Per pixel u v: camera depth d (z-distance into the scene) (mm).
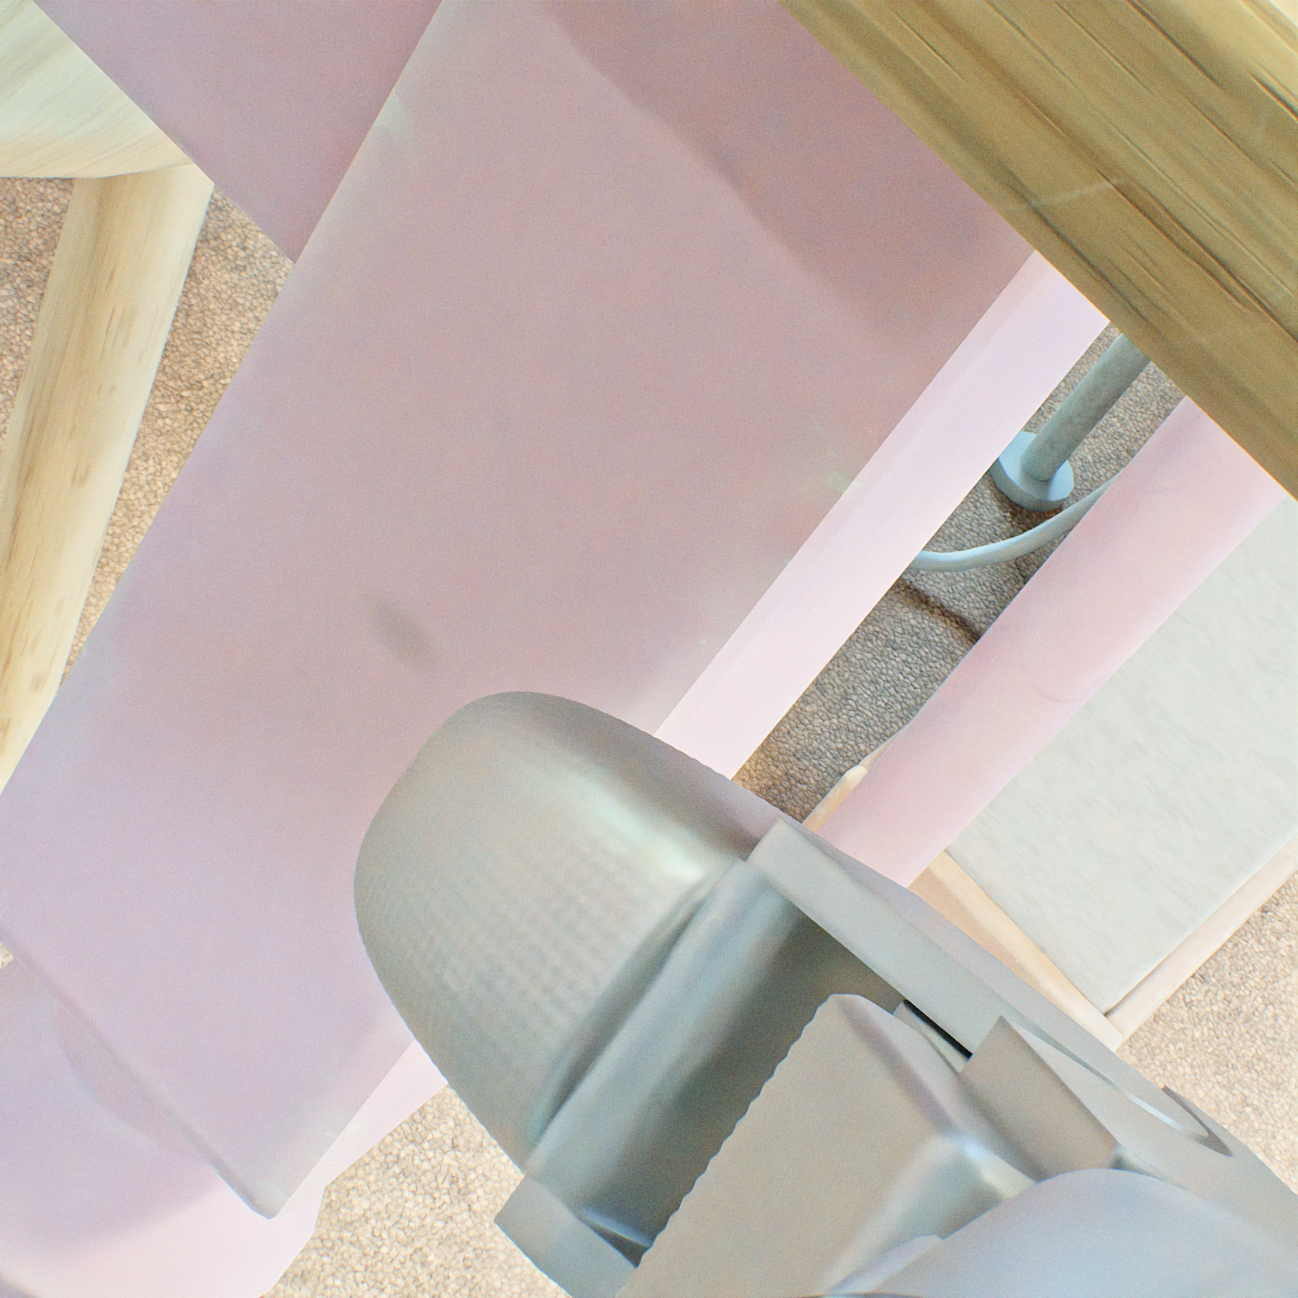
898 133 230
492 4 246
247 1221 361
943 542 1316
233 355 1206
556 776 189
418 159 257
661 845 181
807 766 1214
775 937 177
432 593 277
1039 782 1082
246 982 314
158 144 582
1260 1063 1228
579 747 191
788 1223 151
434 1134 1052
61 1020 348
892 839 1010
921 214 232
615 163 246
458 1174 1047
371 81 276
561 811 187
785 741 1216
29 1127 355
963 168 188
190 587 294
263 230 292
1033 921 1108
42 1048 354
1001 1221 110
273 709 295
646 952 178
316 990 308
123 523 1139
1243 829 1041
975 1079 157
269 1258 370
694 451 254
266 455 281
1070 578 929
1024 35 182
